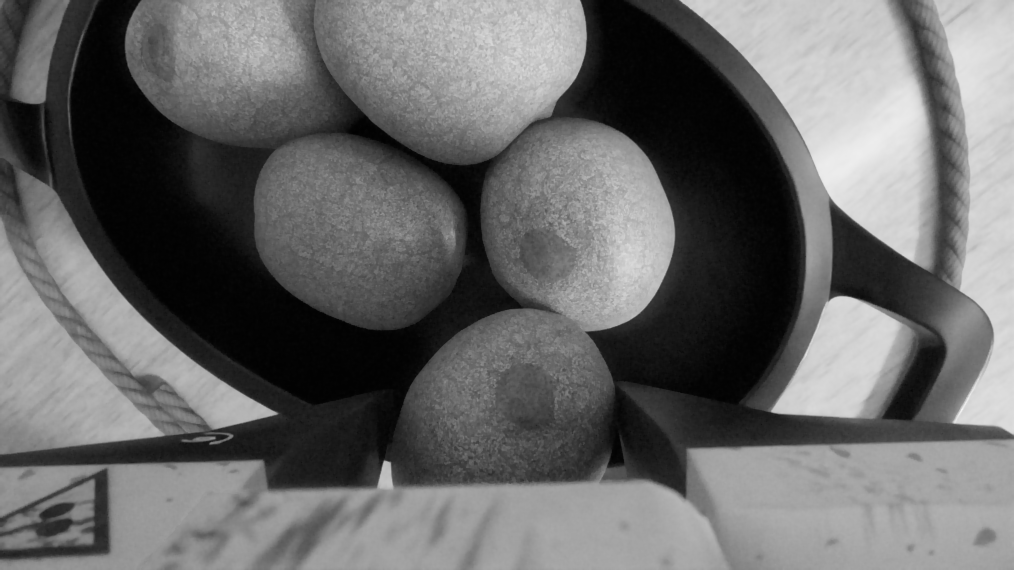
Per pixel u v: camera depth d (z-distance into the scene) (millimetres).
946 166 162
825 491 59
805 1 163
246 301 171
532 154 126
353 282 136
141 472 69
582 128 131
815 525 57
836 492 59
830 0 162
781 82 166
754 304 155
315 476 86
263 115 132
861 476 61
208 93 126
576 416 110
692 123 155
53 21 182
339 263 134
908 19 161
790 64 165
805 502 58
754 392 142
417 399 115
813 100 166
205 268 170
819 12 163
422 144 123
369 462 113
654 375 167
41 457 79
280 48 126
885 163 166
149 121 168
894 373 173
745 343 154
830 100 166
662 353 169
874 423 78
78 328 189
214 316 162
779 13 164
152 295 153
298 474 80
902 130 165
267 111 131
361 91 120
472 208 173
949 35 161
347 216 130
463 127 119
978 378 125
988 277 168
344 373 168
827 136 167
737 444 73
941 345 126
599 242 123
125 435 198
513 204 128
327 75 134
